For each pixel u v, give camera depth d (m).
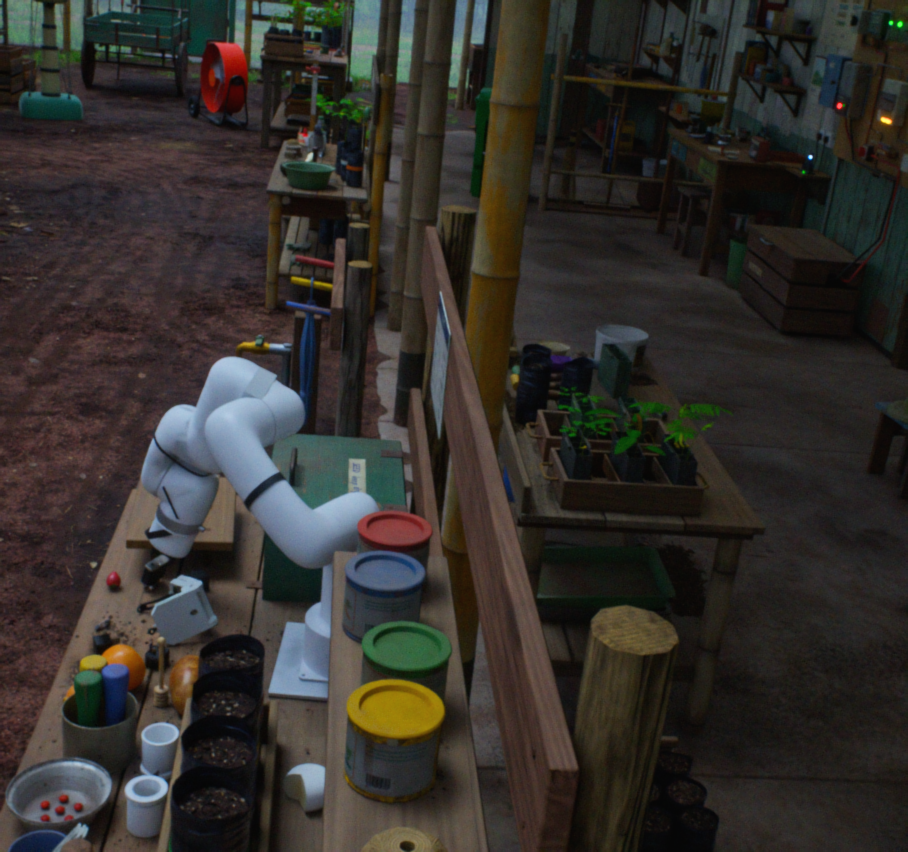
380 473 2.230
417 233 4.690
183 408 1.912
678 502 2.935
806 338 6.858
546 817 0.796
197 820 1.271
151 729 1.620
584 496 2.905
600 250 8.405
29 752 1.633
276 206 6.125
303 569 2.048
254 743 1.418
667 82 11.399
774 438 5.305
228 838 1.290
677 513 2.946
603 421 2.999
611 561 3.446
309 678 1.837
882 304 6.698
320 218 6.390
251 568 2.162
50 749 1.644
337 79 10.661
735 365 6.242
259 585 2.103
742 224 8.538
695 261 8.392
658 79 11.604
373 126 7.464
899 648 3.712
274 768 1.602
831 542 4.371
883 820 2.932
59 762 1.568
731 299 7.509
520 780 0.884
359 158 6.296
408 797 1.189
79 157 9.558
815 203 7.744
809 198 7.849
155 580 2.057
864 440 5.399
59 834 1.404
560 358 3.910
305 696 1.805
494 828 2.761
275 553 2.032
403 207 5.943
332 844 1.123
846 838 2.856
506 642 0.988
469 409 1.374
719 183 7.786
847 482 4.919
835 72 7.335
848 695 3.435
